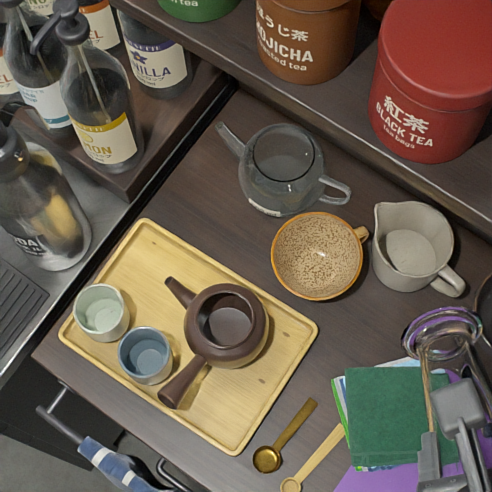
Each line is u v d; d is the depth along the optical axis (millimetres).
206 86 1104
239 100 1146
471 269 1053
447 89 527
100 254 1099
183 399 1007
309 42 592
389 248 1062
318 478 975
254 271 1064
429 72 533
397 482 968
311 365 1021
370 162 1092
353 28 606
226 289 979
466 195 614
